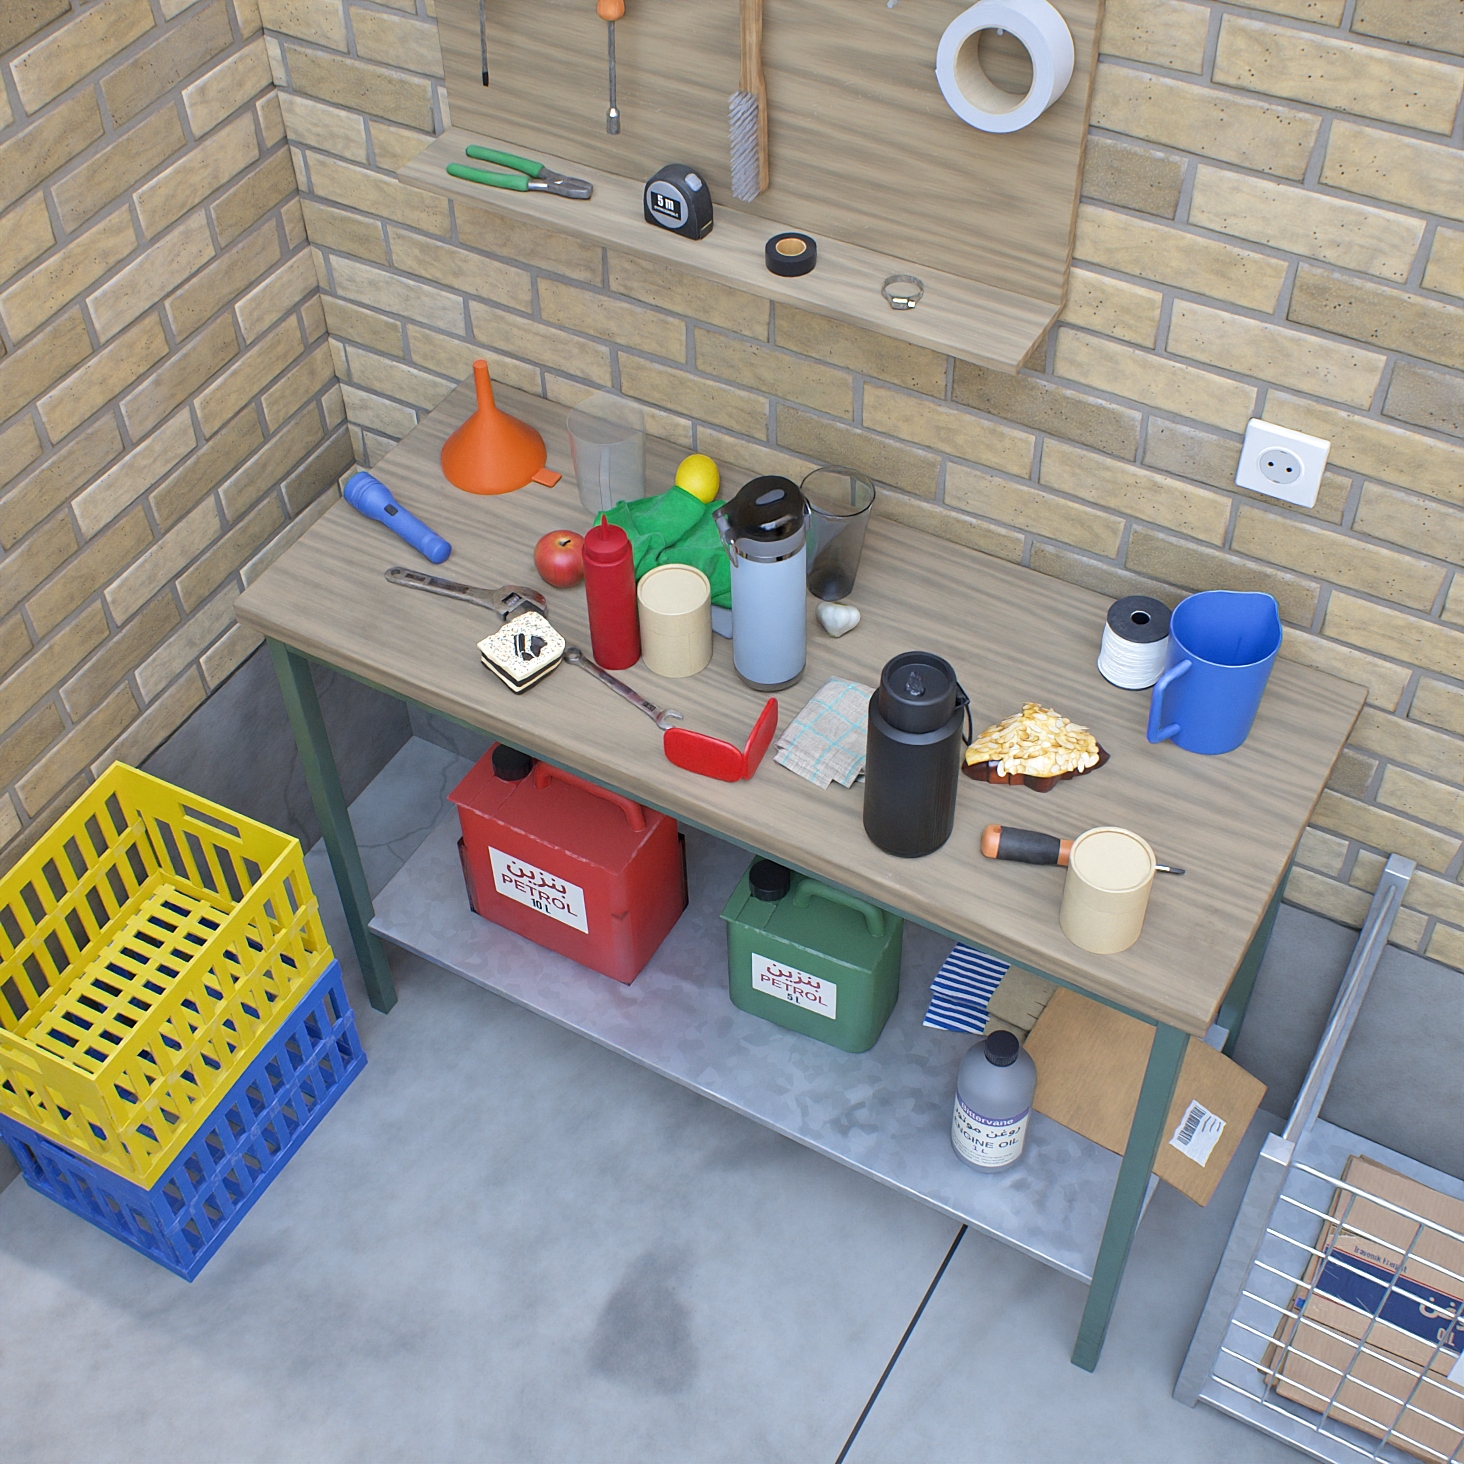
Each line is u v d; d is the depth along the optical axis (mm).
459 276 2447
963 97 1788
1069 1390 2480
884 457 2272
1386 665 2091
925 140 1918
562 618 2233
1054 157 1855
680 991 2652
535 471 2395
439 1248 2645
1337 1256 2502
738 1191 2686
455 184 2161
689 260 2046
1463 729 2094
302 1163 2741
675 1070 2568
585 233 2094
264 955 2492
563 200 2131
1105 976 1876
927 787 1891
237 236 2435
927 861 1977
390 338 2602
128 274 2287
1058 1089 2513
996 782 2040
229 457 2579
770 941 2469
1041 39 1719
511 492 2385
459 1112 2787
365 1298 2600
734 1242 2635
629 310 2330
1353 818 2270
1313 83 1696
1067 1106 2500
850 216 2030
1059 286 1952
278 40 2336
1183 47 1739
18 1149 2630
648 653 2155
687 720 2120
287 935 2524
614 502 2365
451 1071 2834
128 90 2184
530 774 2585
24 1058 2561
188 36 2235
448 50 2167
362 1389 2516
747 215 2099
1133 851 1855
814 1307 2568
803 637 2105
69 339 2242
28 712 2417
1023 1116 2362
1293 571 2075
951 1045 2578
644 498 2350
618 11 1956
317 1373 2532
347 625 2239
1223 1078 2531
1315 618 2102
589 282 2332
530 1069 2831
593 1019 2626
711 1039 2598
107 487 2389
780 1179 2696
